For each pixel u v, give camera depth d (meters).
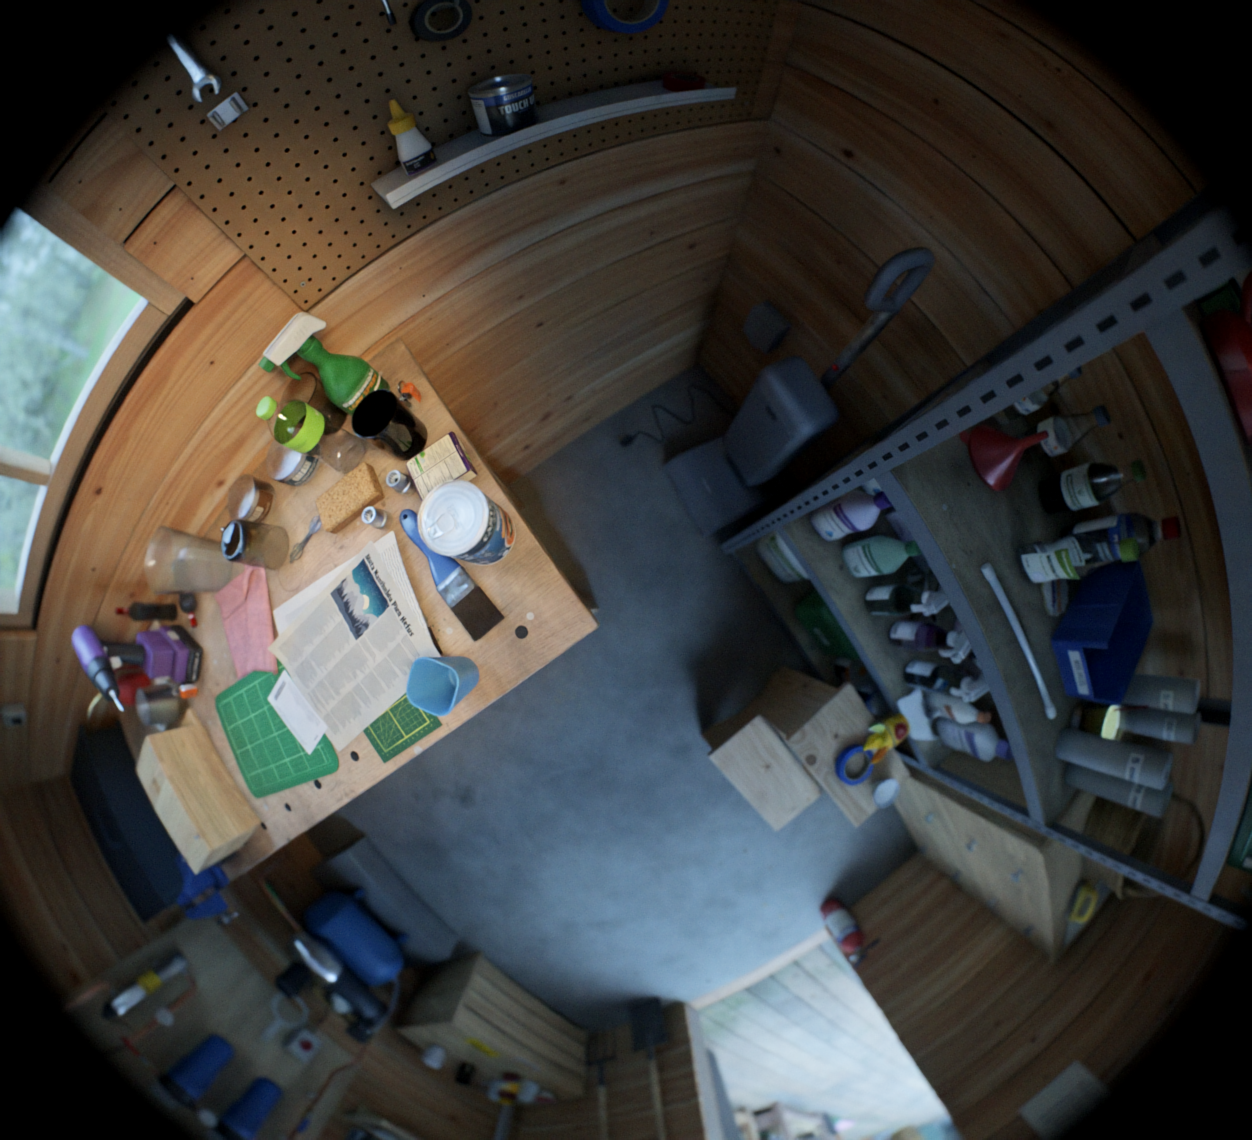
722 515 1.346
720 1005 1.261
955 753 0.903
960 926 0.816
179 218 0.130
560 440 1.371
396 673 0.508
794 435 0.821
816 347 0.888
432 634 0.516
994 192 0.246
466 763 1.357
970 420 0.300
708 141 0.459
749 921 1.305
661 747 1.365
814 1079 1.163
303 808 0.495
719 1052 1.222
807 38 0.205
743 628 1.394
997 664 0.448
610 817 1.345
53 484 0.176
